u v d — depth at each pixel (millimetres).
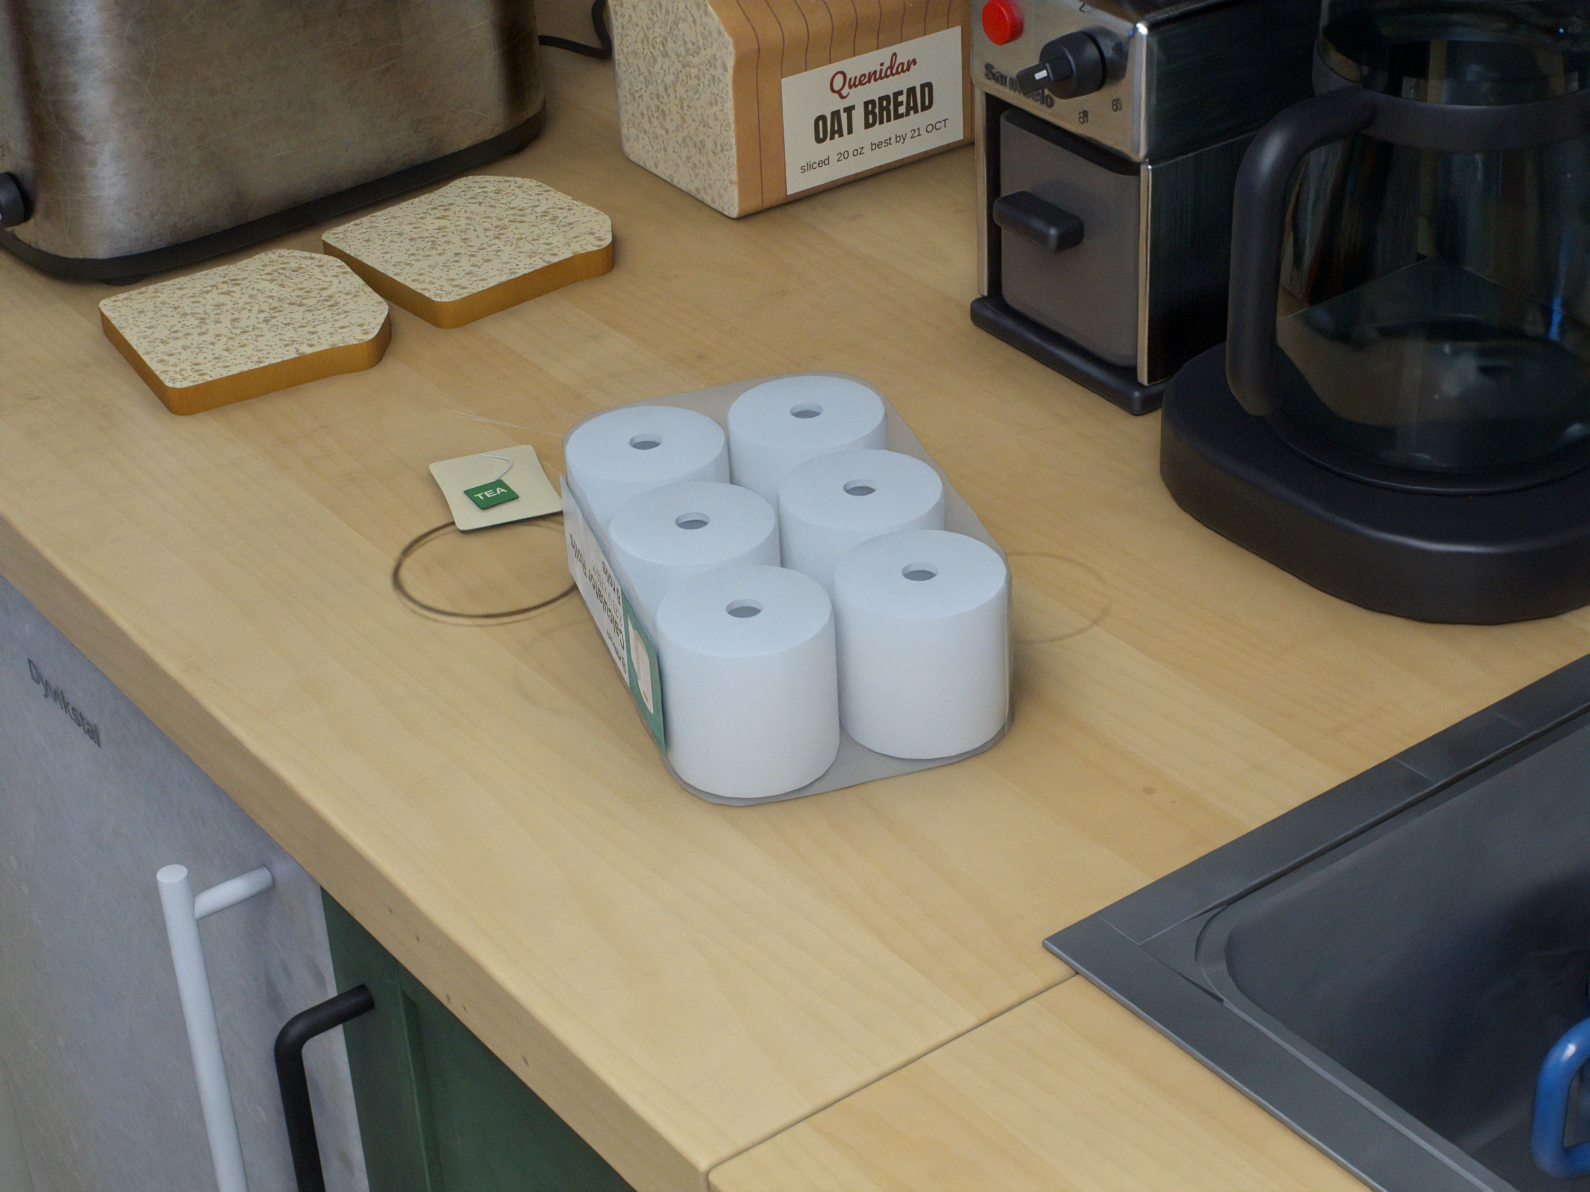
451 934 922
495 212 1345
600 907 928
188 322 1265
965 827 955
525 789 984
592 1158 959
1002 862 938
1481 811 959
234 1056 1281
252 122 1322
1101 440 1167
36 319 1304
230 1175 1202
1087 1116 836
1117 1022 870
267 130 1328
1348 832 938
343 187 1365
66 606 1131
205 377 1220
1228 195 1156
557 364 1244
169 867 1132
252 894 1151
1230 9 1116
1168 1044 861
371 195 1376
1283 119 989
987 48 1178
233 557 1121
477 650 1058
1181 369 1143
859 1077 855
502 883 941
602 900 931
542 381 1231
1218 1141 825
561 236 1320
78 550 1131
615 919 923
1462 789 956
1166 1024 864
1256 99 1143
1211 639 1042
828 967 898
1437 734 981
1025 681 1025
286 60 1320
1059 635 1049
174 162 1307
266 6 1304
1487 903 984
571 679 1039
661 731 976
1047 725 1002
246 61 1308
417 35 1359
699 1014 882
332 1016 1069
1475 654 1026
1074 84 1116
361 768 999
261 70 1314
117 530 1143
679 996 890
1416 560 1030
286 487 1165
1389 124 1003
